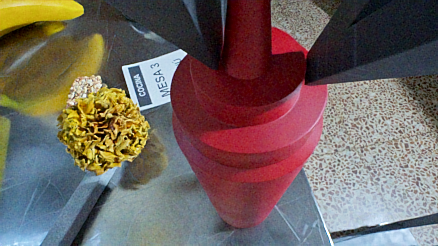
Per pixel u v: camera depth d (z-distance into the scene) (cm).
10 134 27.6
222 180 7.6
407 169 109.6
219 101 5.8
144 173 23.9
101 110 22.2
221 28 5.9
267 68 6.1
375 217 100.9
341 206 104.1
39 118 28.4
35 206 23.1
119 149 20.4
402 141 116.3
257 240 20.1
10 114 29.0
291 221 20.6
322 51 5.6
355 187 107.5
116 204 22.6
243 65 5.7
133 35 34.4
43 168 25.1
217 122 6.6
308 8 170.5
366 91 132.1
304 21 164.1
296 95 6.3
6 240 21.8
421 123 120.1
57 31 36.3
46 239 20.0
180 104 7.0
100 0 39.4
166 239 20.7
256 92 5.8
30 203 23.3
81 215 21.3
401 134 118.1
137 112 23.6
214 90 6.0
